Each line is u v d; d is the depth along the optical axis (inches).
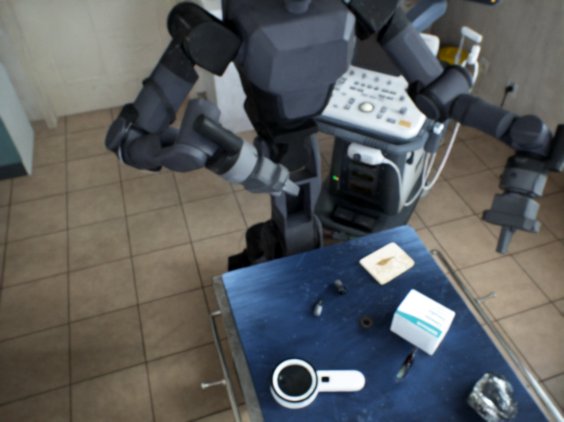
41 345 79.92
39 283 88.90
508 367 45.01
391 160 83.45
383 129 72.01
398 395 43.12
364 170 88.51
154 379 75.74
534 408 42.29
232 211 102.22
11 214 101.61
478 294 87.13
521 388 43.57
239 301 50.23
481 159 114.61
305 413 41.98
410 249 55.27
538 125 38.52
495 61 118.81
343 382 42.96
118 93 127.91
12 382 75.38
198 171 111.51
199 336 81.10
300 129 50.64
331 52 42.50
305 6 40.87
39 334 81.38
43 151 116.84
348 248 55.38
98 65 121.70
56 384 75.15
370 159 83.08
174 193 106.22
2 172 108.03
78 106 126.75
